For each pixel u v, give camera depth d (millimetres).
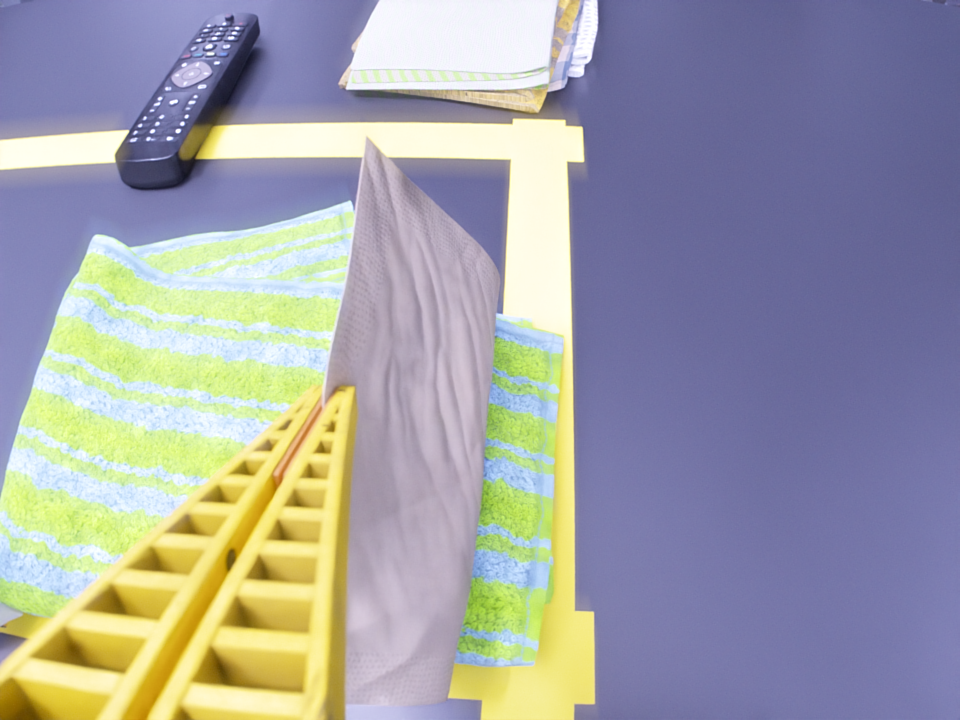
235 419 243
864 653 215
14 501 213
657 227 335
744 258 322
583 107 394
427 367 183
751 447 264
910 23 465
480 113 393
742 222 336
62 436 231
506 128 383
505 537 227
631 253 325
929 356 286
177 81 392
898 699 204
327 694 61
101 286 269
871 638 218
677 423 271
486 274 228
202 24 439
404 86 392
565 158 366
